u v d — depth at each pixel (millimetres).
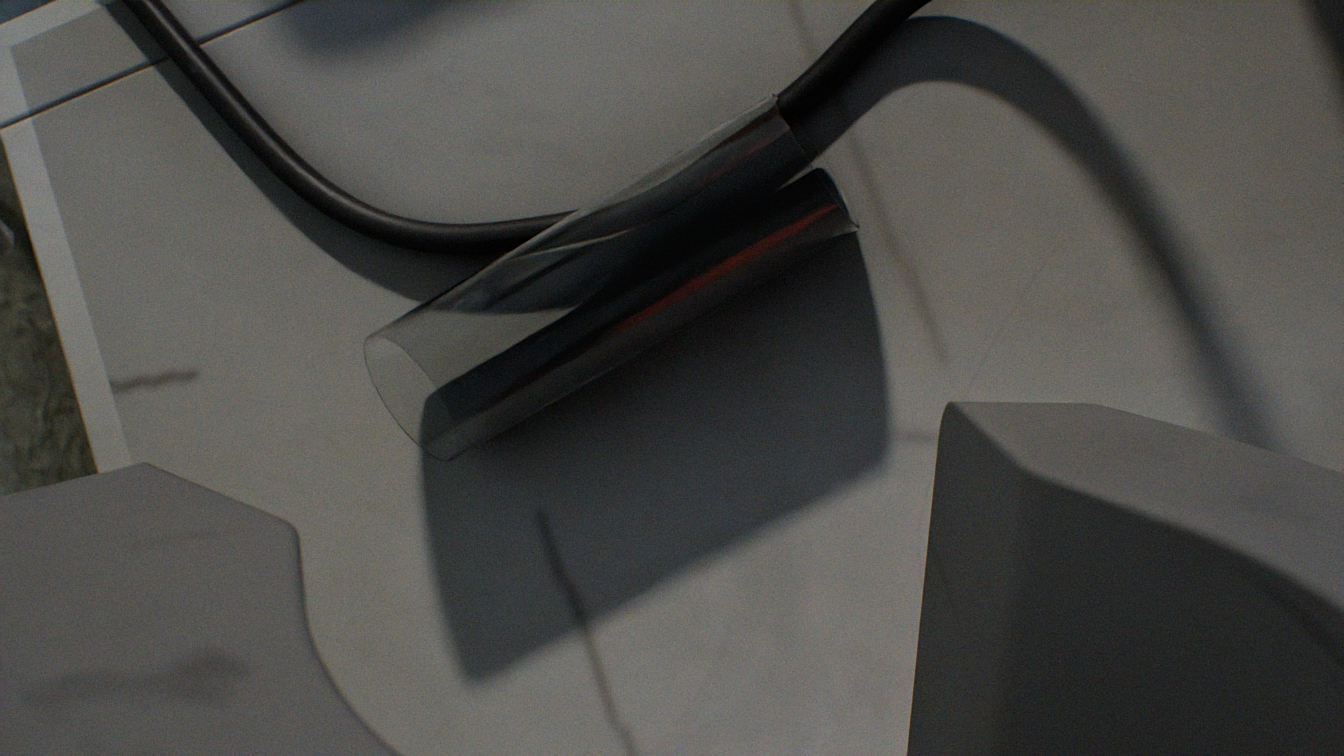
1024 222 248
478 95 274
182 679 81
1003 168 249
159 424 285
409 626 270
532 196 270
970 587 129
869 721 248
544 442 266
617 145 267
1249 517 102
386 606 271
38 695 80
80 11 296
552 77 271
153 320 287
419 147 276
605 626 260
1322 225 236
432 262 274
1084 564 109
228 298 284
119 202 291
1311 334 236
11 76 299
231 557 98
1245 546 97
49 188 295
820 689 250
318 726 76
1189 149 242
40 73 298
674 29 265
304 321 279
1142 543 104
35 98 297
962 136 251
